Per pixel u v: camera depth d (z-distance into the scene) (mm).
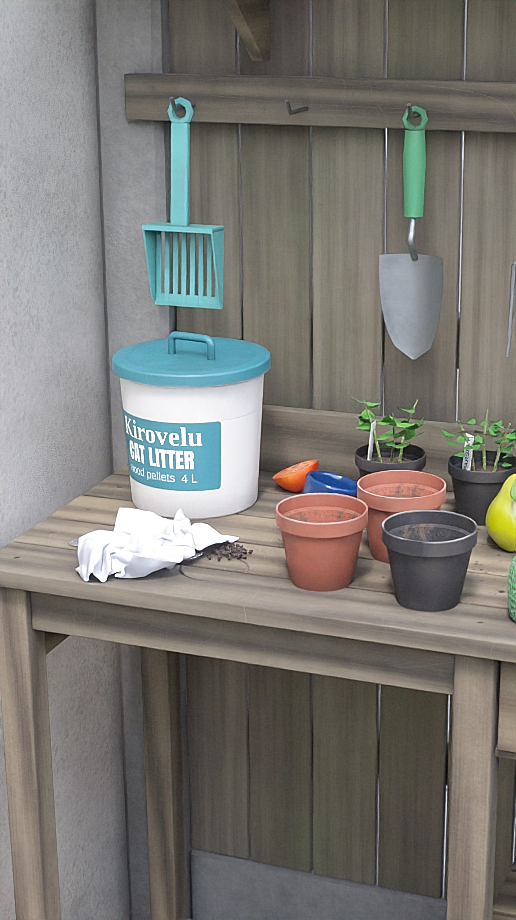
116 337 2340
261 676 2441
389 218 2165
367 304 2211
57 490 2271
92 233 2289
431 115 2056
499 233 2118
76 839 2437
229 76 2140
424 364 2205
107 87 2235
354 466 2234
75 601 1958
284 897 2538
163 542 1946
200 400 2046
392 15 2086
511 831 2362
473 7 2047
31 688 2008
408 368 2215
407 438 2120
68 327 2252
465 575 1823
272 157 2201
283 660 1876
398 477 2004
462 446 2168
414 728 2370
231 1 2016
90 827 2478
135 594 1888
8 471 2139
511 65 2050
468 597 1852
